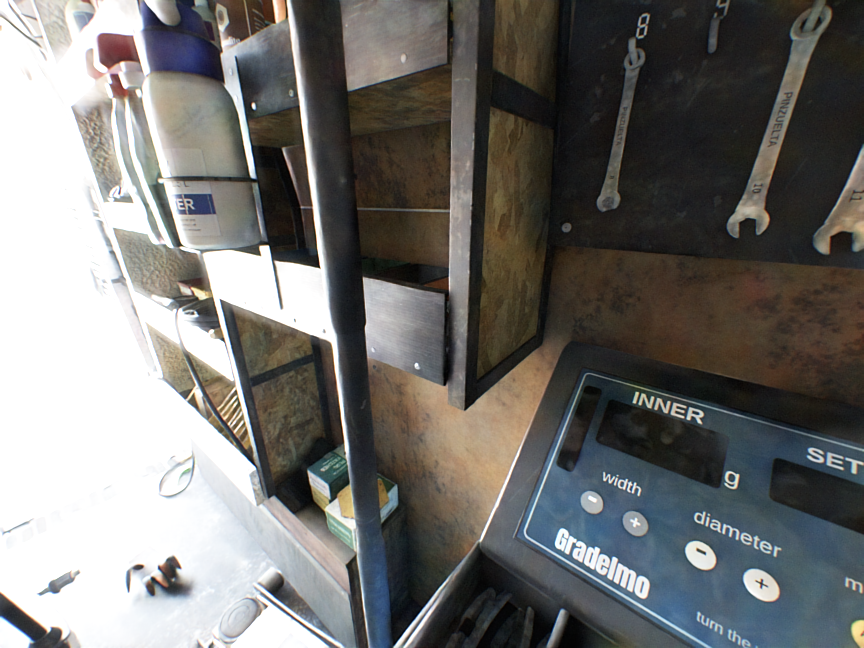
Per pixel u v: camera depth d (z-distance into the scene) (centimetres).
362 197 70.6
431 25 27.0
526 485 38.7
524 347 48.6
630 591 30.4
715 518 30.9
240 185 44.6
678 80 28.1
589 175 34.1
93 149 107.9
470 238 31.0
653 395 38.7
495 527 37.5
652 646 28.2
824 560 27.1
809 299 35.4
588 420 39.8
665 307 43.5
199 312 96.2
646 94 29.6
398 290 38.2
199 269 138.3
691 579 29.4
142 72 46.2
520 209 38.3
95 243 162.8
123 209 98.8
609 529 33.4
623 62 29.9
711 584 28.7
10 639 78.5
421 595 106.7
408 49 28.8
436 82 33.0
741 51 25.6
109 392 333.9
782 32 24.1
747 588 27.8
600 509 34.4
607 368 42.7
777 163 26.1
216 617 106.5
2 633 79.6
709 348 41.9
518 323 45.5
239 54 43.4
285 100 40.5
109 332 481.7
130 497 149.3
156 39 36.8
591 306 49.1
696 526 31.1
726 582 28.5
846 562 26.7
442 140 53.5
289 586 114.8
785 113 24.2
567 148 34.6
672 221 31.1
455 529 85.4
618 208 33.4
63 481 229.8
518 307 44.3
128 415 298.4
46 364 390.7
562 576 32.9
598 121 32.3
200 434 110.2
